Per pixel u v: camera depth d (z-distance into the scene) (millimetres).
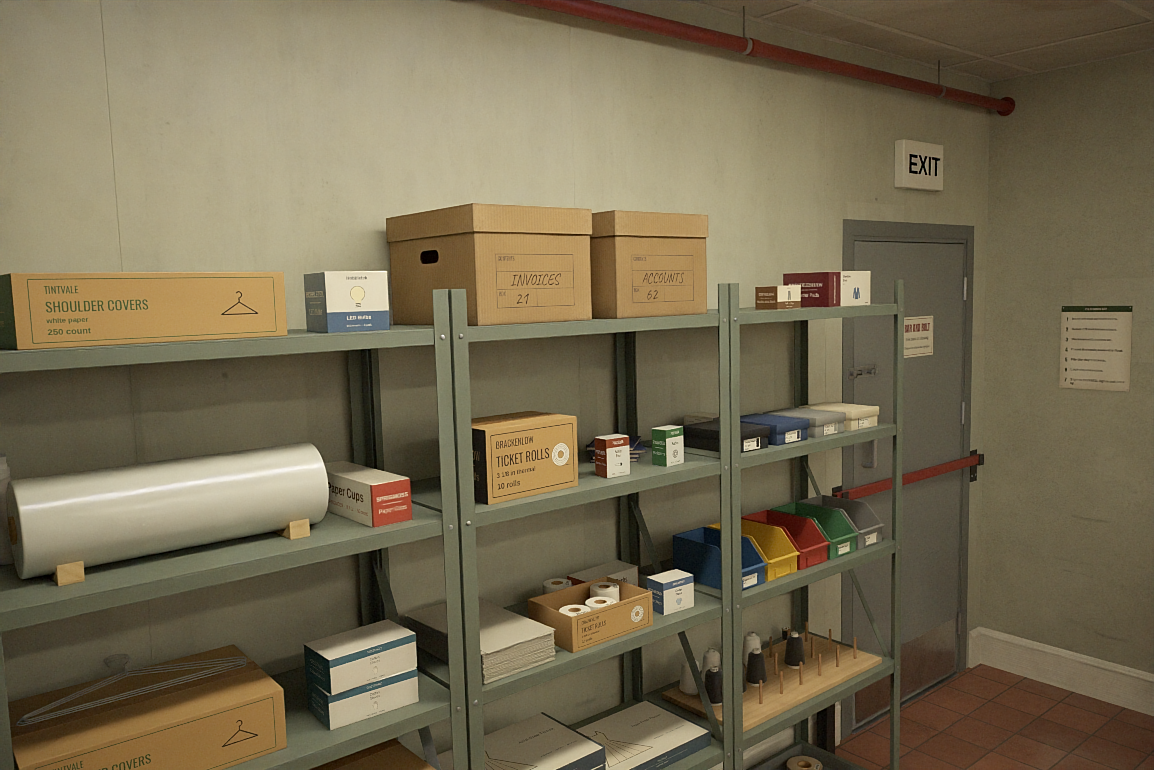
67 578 1508
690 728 2547
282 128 2048
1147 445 3727
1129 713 3814
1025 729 3703
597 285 2208
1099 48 3557
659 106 2792
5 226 1722
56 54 1757
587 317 2104
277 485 1731
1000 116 4072
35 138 1744
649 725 2571
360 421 2186
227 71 1964
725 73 2972
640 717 2621
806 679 2905
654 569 2699
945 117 3867
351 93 2148
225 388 2004
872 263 3588
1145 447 3733
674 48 2817
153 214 1887
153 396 1910
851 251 3483
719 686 2727
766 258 3167
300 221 2089
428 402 2336
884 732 3710
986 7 2985
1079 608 3994
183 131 1914
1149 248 3658
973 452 4204
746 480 3174
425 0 2257
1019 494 4156
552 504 2061
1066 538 4010
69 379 1807
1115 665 3890
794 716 2709
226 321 1607
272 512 1731
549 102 2522
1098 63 3744
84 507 1525
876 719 3820
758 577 2613
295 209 2080
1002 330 4150
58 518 1497
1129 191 3696
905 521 3871
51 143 1761
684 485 2973
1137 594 3806
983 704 3934
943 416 4019
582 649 2181
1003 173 4084
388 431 2268
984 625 4342
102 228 1828
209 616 2014
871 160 3537
